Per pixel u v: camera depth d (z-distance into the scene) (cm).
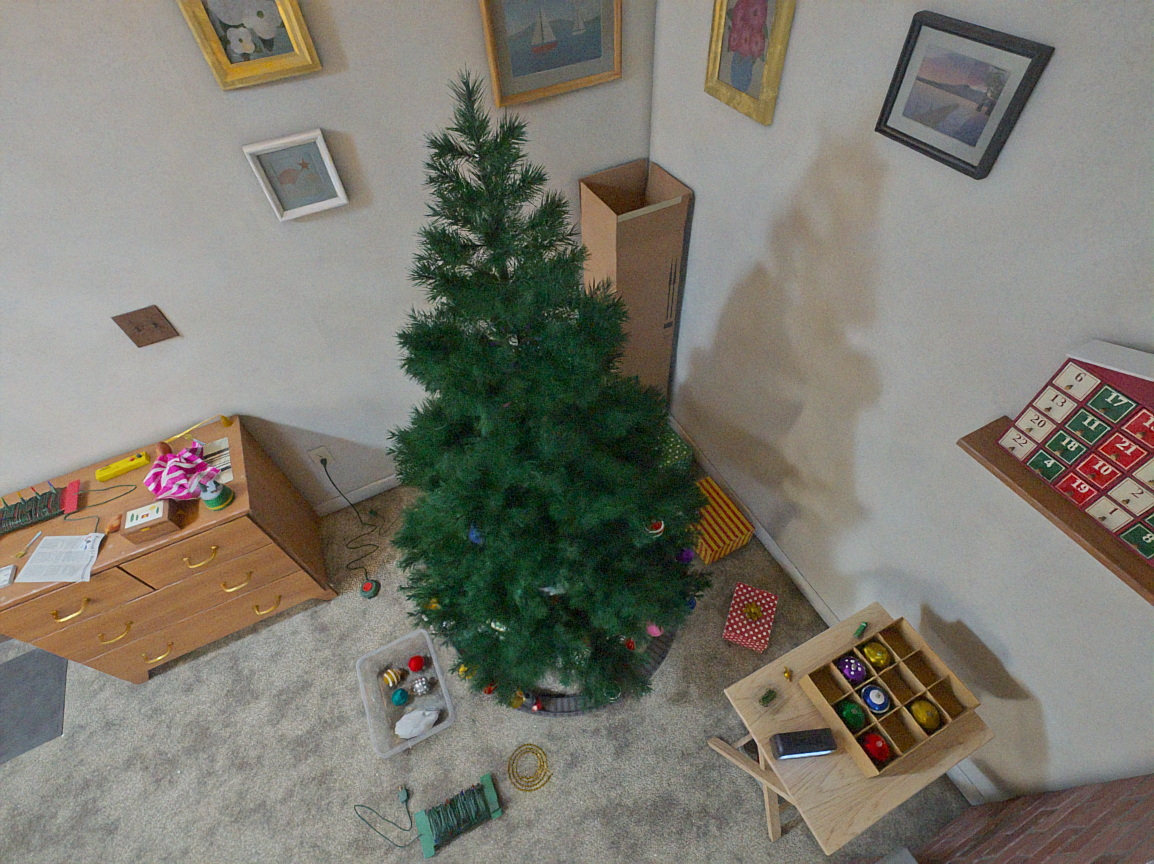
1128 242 85.0
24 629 162.6
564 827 173.3
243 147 141.2
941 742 125.8
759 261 165.1
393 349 205.9
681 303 217.2
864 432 152.7
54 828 180.3
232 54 127.7
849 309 140.6
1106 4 77.2
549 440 113.0
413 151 161.0
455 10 142.0
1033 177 93.1
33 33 112.8
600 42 162.1
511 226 101.6
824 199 134.5
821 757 125.2
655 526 142.7
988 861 122.7
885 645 134.7
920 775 122.1
